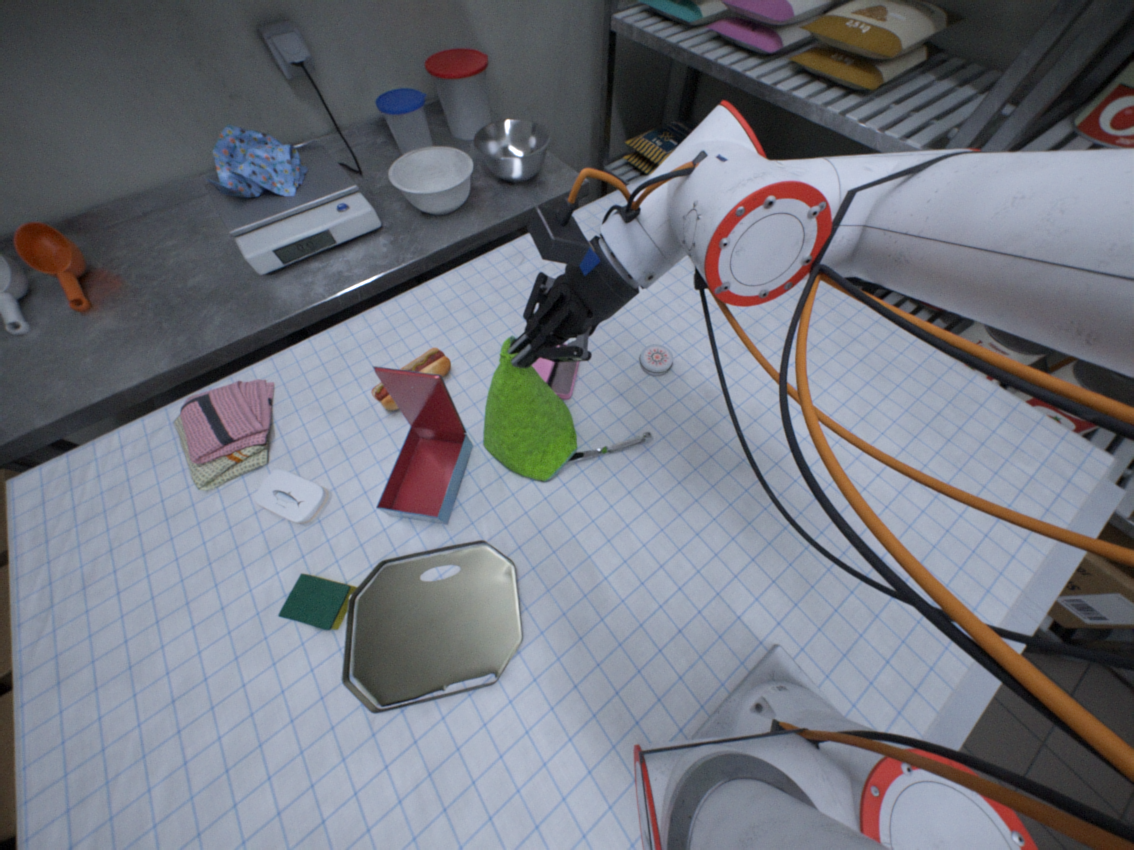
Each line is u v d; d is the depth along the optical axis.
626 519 0.586
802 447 0.641
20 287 0.815
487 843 0.417
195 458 0.600
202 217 0.970
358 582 0.547
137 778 0.448
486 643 0.507
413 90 1.037
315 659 0.502
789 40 0.991
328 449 0.651
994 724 1.168
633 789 0.437
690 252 0.279
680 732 0.461
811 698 0.428
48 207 0.889
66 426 0.702
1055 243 0.152
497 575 0.548
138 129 0.887
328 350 0.756
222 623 0.525
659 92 1.670
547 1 1.190
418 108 1.002
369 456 0.643
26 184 0.850
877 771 0.272
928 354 0.732
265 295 0.832
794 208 0.225
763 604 0.527
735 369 0.721
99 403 0.707
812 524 0.579
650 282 0.375
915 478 0.190
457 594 0.537
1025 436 0.645
